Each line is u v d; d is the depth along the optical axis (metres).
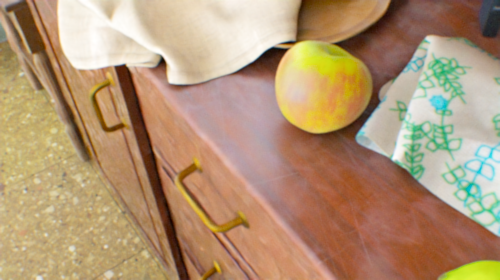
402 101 0.454
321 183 0.424
